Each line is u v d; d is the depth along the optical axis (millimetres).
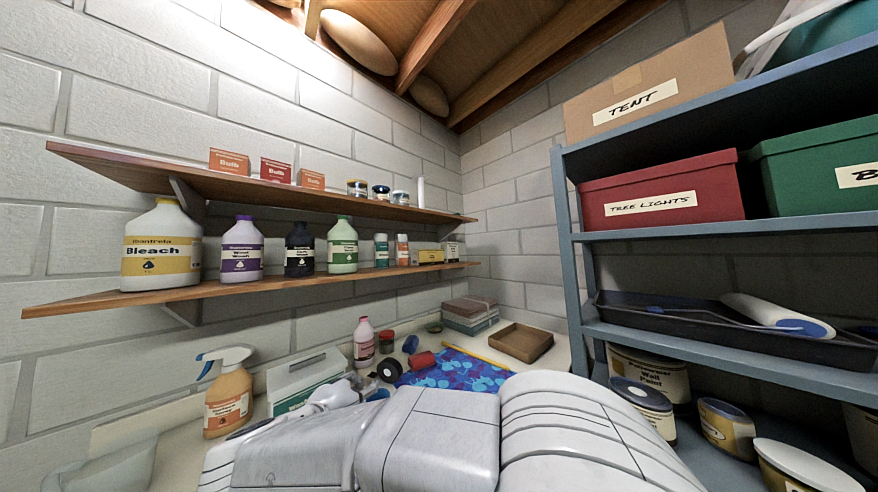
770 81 299
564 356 659
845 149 281
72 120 383
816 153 296
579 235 482
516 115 1018
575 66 820
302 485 126
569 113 544
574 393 110
